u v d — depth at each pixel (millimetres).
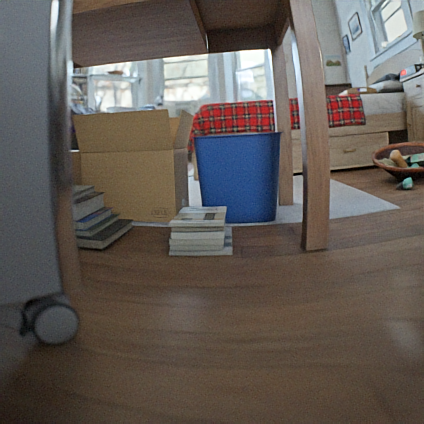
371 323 309
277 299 447
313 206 667
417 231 595
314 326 336
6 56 337
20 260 319
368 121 1998
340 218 887
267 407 214
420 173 1142
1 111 329
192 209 907
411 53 2112
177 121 1426
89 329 381
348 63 4023
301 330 334
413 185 1135
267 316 395
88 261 690
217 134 2256
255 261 645
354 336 291
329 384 229
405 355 252
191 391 243
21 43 352
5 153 327
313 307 392
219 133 2234
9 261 309
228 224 984
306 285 478
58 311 337
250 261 649
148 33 1077
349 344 279
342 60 4236
